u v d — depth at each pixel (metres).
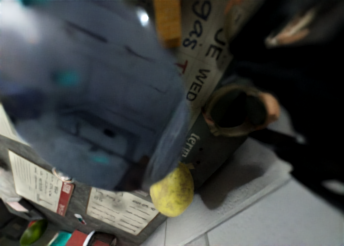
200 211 0.187
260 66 0.056
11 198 0.365
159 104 0.053
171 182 0.119
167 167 0.070
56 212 0.349
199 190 0.216
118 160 0.074
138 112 0.057
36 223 0.372
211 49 0.108
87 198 0.280
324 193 0.055
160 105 0.053
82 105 0.087
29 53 0.052
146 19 0.106
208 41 0.106
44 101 0.063
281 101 0.055
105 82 0.052
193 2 0.096
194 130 0.149
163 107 0.053
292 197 0.090
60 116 0.070
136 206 0.249
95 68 0.050
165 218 0.261
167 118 0.055
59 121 0.070
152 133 0.061
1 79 0.061
